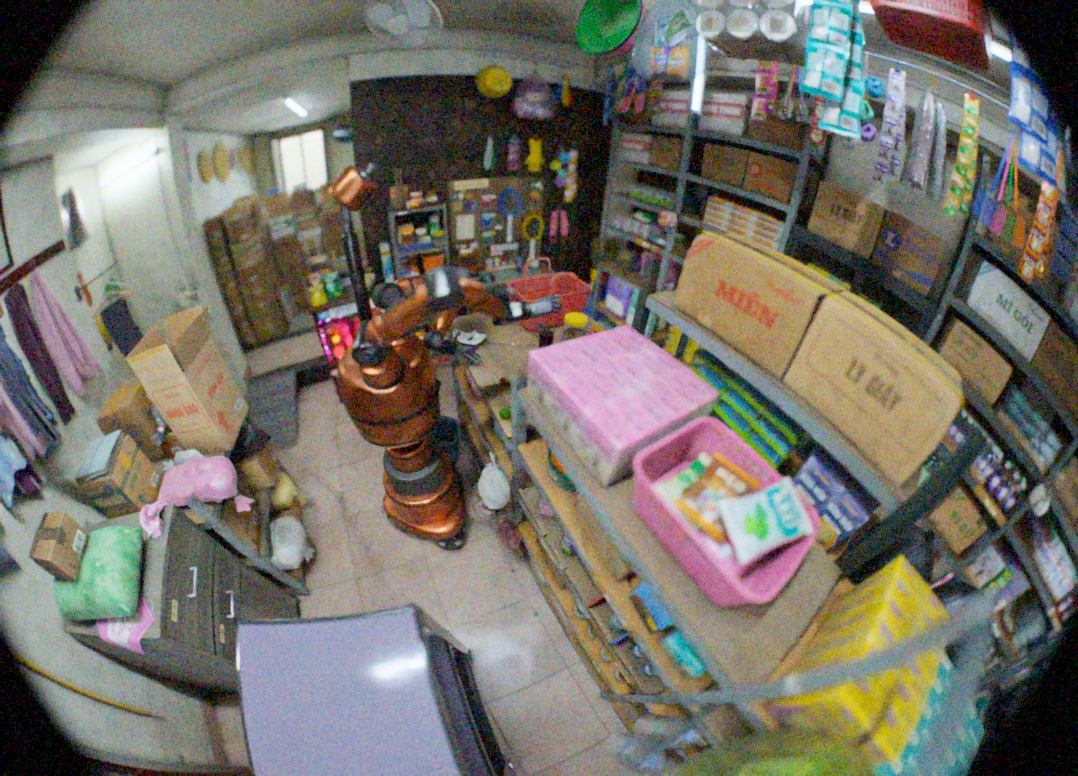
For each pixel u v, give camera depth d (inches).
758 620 18.85
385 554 67.08
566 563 45.34
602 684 44.86
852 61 11.18
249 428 53.14
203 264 70.12
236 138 99.93
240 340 114.65
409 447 55.59
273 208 118.64
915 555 15.60
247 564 42.29
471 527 75.19
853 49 10.21
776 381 27.83
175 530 25.24
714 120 58.57
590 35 38.13
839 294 23.32
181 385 33.54
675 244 91.56
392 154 80.91
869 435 19.39
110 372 33.35
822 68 13.53
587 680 48.15
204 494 33.36
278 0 20.87
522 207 110.91
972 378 23.69
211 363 40.91
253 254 100.31
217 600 27.67
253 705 13.68
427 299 31.25
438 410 52.76
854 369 20.07
